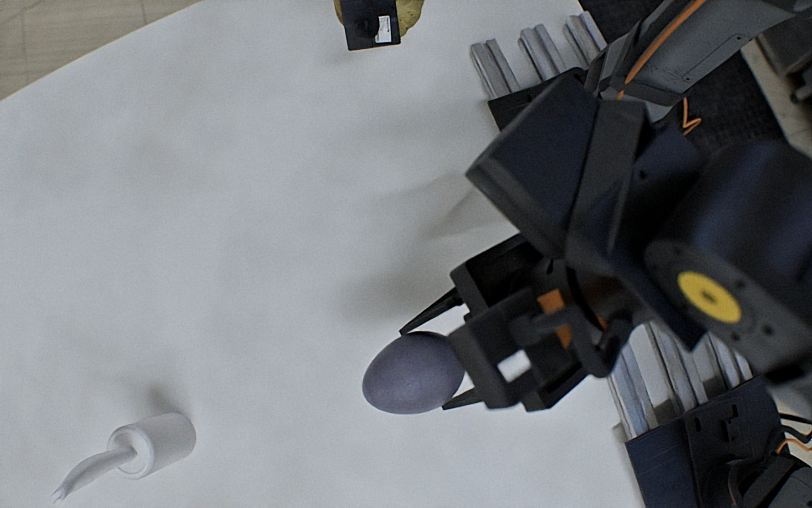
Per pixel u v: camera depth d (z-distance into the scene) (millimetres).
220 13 632
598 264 202
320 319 563
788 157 150
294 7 629
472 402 340
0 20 1620
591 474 526
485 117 595
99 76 625
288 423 546
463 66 607
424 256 571
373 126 597
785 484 343
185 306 570
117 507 534
